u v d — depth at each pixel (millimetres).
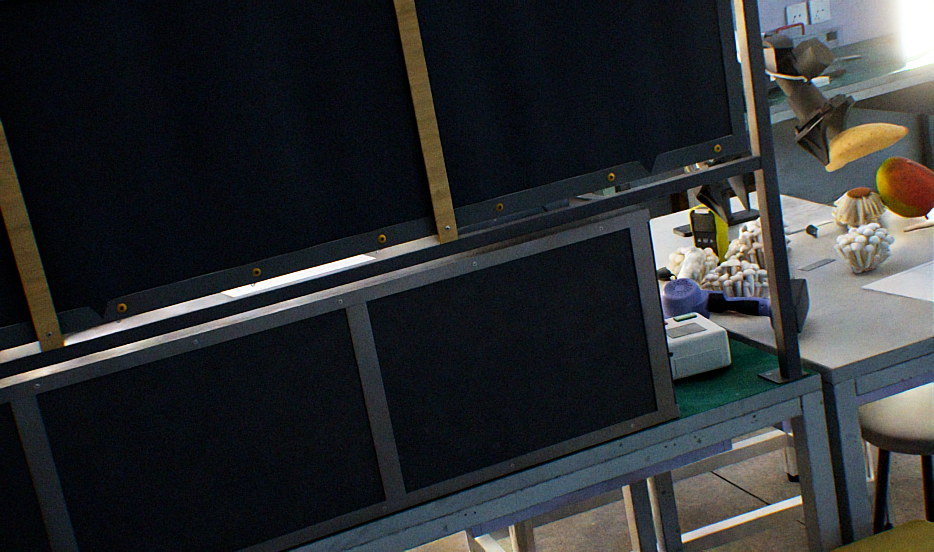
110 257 1796
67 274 1780
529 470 2069
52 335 1779
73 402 1807
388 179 1915
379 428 1970
